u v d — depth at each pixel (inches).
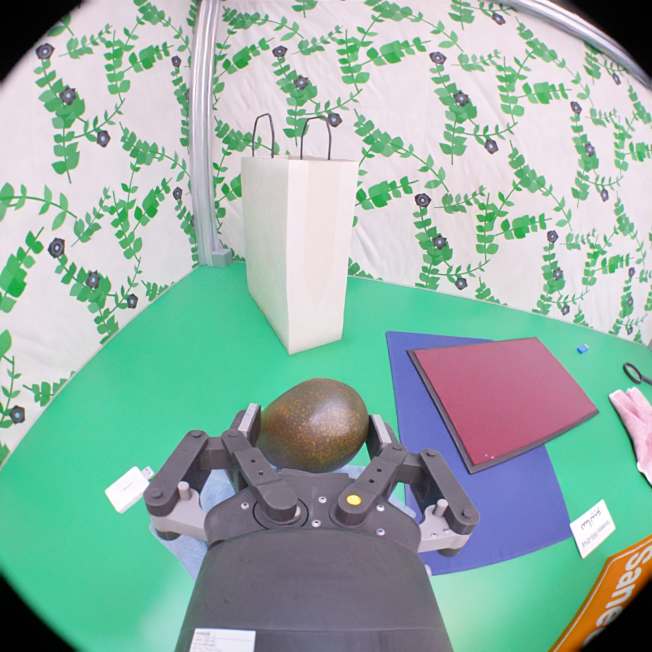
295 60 15.26
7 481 6.21
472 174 17.97
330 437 6.16
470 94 14.21
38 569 3.84
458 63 12.87
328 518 3.61
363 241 23.46
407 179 19.61
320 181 11.81
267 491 3.65
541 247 19.36
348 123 17.96
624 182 12.72
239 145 20.41
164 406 12.77
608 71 7.17
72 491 7.71
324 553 2.05
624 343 19.91
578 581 4.95
